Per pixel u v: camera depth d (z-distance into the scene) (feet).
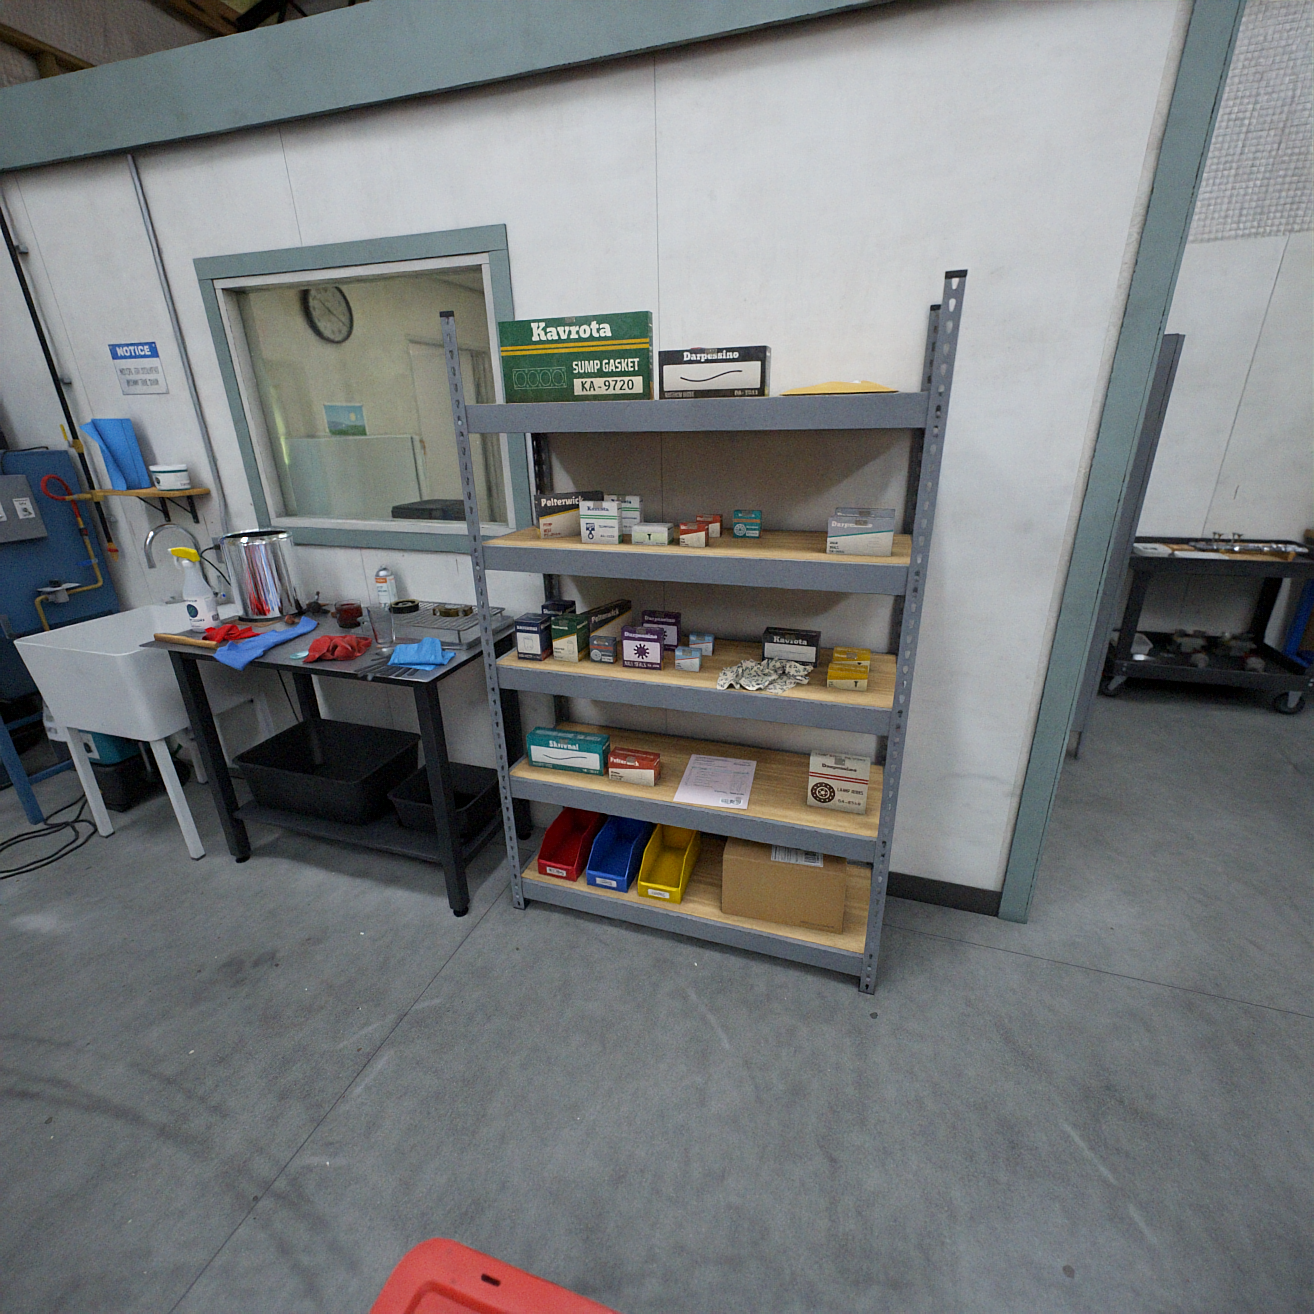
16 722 10.462
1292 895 7.186
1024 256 4.972
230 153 6.720
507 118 5.782
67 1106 5.219
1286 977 6.170
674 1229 4.335
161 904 7.349
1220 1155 4.730
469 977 6.291
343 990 6.183
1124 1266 4.134
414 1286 3.081
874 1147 4.790
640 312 4.982
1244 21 10.449
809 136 5.138
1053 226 4.861
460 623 7.389
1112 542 5.394
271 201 6.757
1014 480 5.495
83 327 8.114
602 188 5.730
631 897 6.733
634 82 5.387
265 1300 4.049
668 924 6.550
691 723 7.310
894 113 4.928
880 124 4.976
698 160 5.429
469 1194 4.552
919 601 4.691
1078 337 5.036
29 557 8.513
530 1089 5.238
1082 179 4.724
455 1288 3.074
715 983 6.169
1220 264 11.167
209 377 7.773
